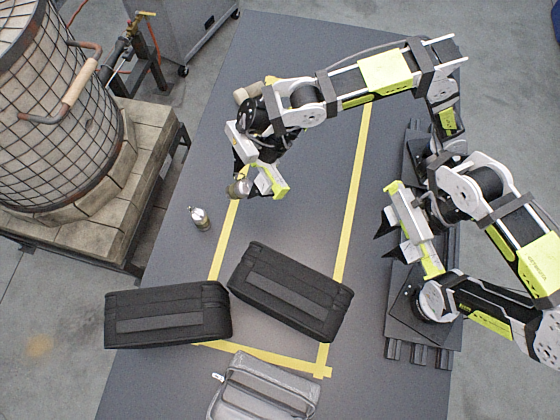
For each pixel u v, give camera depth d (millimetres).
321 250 903
